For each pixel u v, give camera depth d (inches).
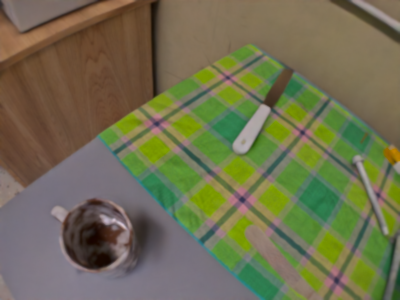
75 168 14.91
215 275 12.43
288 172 16.52
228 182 15.60
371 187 15.79
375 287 12.40
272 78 21.90
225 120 18.43
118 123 17.20
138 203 14.22
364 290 12.29
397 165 17.44
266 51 24.79
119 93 37.51
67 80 28.45
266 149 17.34
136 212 13.90
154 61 40.92
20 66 22.28
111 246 12.37
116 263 8.88
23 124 26.89
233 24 25.60
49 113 29.26
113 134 16.59
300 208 15.12
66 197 13.77
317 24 19.23
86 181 14.53
